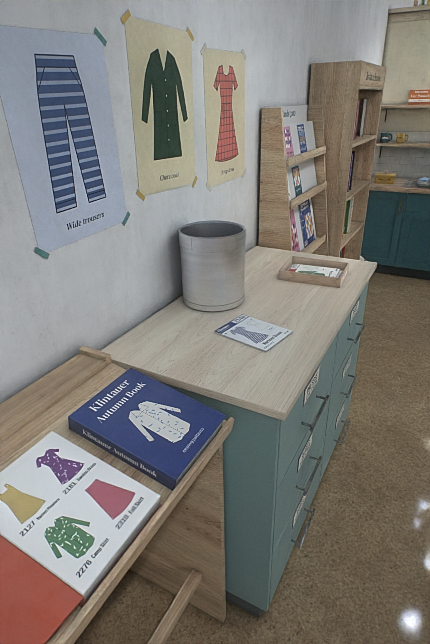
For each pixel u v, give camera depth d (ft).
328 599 5.364
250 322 5.008
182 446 3.289
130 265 4.798
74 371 3.984
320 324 4.978
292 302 5.532
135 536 2.767
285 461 4.278
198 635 5.031
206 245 4.928
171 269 5.548
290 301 5.560
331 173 8.988
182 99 5.010
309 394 4.601
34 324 3.790
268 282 6.153
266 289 5.927
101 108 3.957
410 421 8.271
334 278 5.881
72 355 4.283
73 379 3.869
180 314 5.285
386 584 5.514
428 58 13.533
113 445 3.232
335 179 9.000
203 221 5.582
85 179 3.958
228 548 4.874
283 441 4.035
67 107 3.624
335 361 5.669
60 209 3.777
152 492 2.933
